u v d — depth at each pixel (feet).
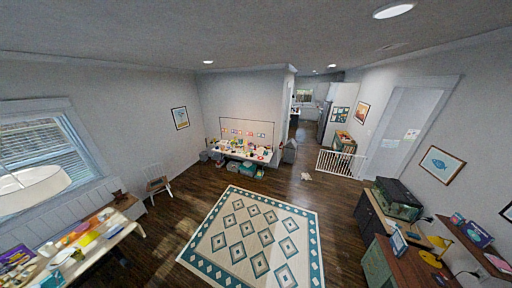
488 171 3.970
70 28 3.124
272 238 7.483
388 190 6.187
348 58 8.488
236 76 11.290
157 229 8.157
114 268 6.567
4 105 5.127
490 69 4.282
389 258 4.777
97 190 7.769
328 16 2.755
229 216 8.732
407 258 4.778
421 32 4.103
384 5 2.459
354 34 3.949
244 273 6.196
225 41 4.112
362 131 11.859
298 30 3.421
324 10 2.514
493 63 4.233
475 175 4.235
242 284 5.880
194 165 14.259
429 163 5.635
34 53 5.419
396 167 10.534
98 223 6.207
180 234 7.836
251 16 2.621
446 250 4.407
